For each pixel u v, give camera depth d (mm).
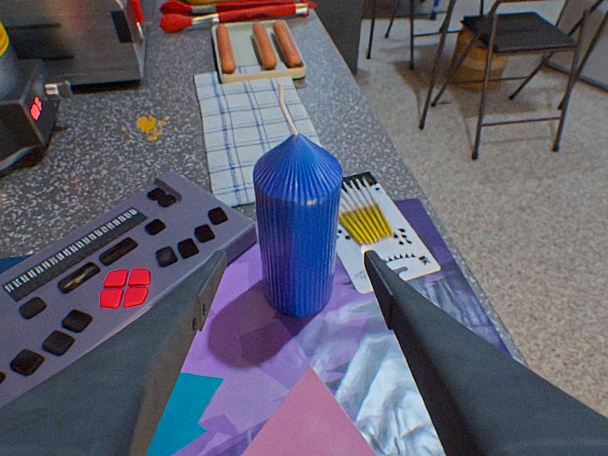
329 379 311
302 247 282
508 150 2015
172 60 662
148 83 612
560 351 1309
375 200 431
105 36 543
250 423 289
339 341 332
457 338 100
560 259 1559
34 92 460
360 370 316
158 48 691
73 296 329
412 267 381
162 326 106
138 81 616
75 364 89
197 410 295
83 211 431
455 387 83
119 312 319
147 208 409
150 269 348
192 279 141
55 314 318
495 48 1754
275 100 573
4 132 443
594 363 1283
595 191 1817
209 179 465
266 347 328
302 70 612
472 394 79
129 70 579
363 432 286
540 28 1869
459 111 2250
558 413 73
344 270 379
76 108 565
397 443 281
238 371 314
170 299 123
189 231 378
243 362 319
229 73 610
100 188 456
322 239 283
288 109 560
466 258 1560
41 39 530
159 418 94
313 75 632
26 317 314
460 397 80
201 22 733
